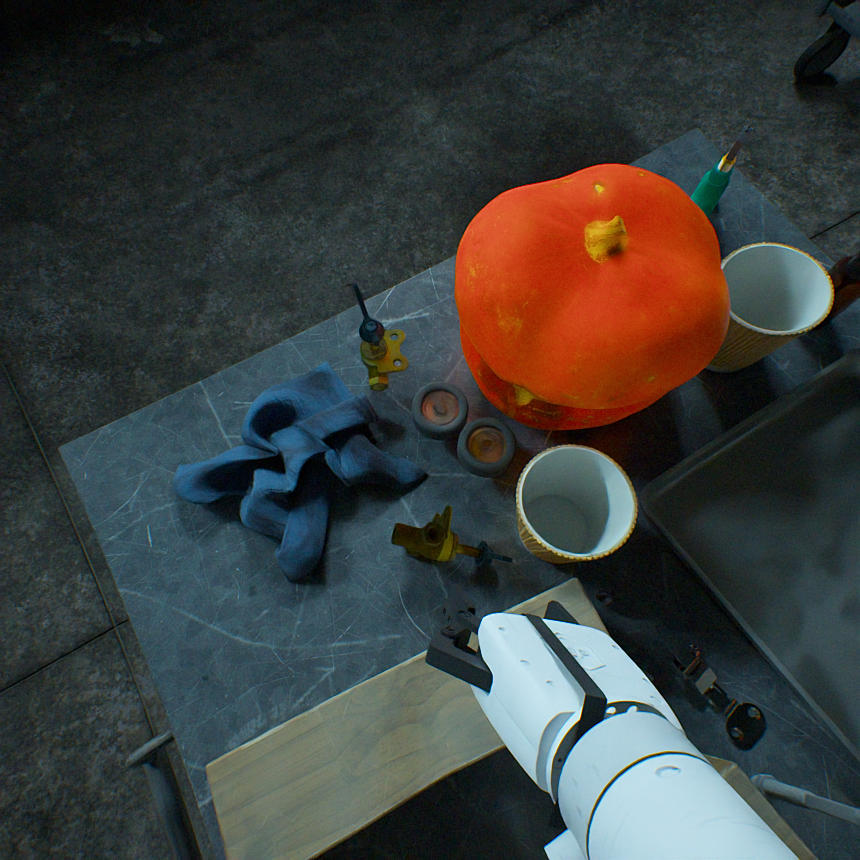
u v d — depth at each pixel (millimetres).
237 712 610
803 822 583
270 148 1963
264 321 1750
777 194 1887
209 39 2110
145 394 1671
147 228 1857
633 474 692
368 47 2105
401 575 654
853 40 2075
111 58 2075
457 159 1949
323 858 571
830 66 2044
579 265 553
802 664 625
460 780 590
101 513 679
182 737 604
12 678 1434
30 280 1792
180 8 2152
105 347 1721
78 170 1926
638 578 653
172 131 1982
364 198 1899
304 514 655
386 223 1867
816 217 1856
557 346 551
